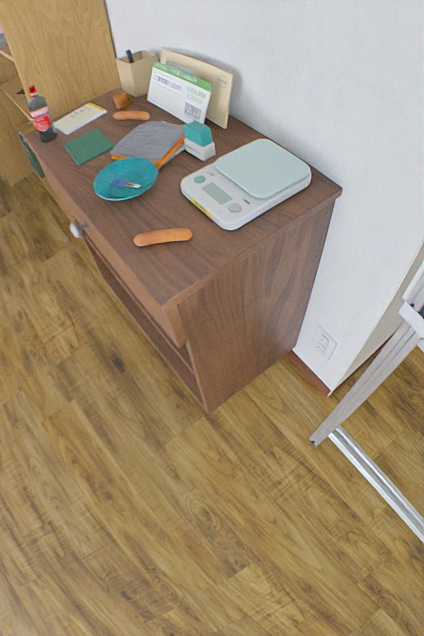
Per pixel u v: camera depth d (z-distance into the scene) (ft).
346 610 2.730
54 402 4.056
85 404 4.033
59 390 4.123
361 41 1.181
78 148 2.293
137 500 3.518
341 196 2.043
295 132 2.003
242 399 3.972
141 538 3.321
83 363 4.268
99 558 3.206
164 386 4.089
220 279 1.917
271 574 3.066
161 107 2.429
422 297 1.279
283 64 1.677
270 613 2.825
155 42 2.384
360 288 2.413
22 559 3.138
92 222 1.959
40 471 3.675
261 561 3.149
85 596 2.958
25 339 4.461
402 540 3.058
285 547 3.201
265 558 3.161
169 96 2.315
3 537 3.258
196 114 2.202
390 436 3.646
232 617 2.831
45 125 2.268
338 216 2.174
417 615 2.576
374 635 2.537
